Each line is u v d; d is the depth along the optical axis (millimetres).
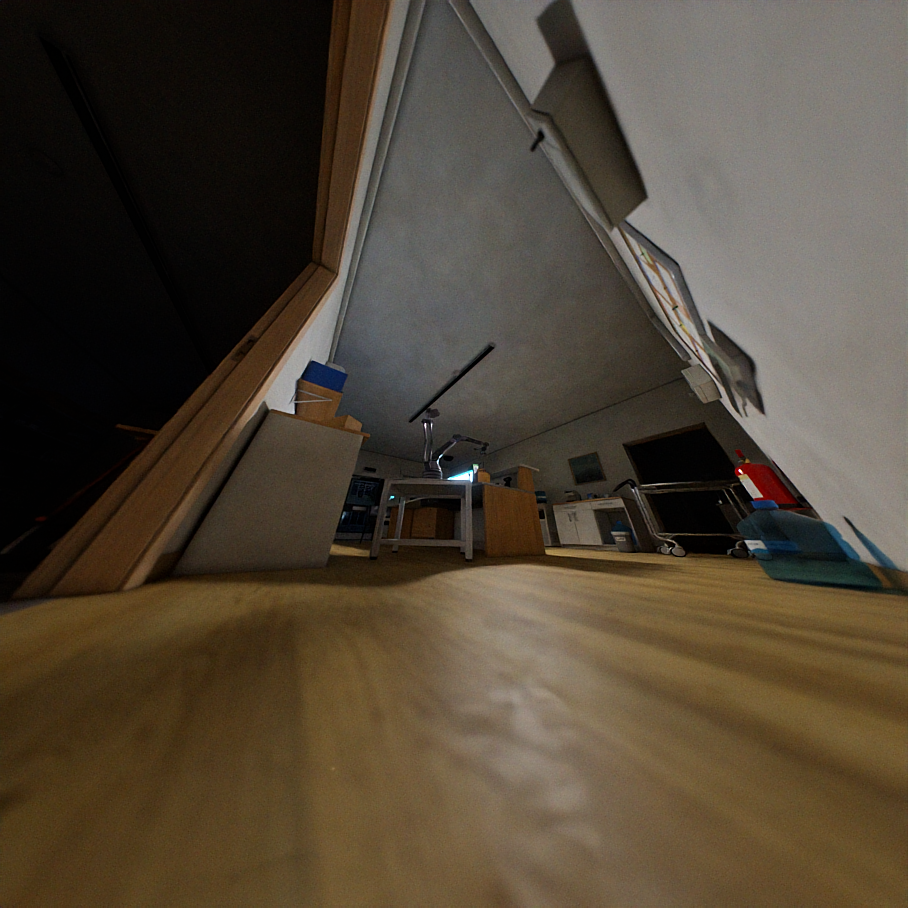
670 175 384
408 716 169
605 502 3030
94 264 1963
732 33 180
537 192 1498
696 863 95
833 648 295
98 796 114
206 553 733
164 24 1025
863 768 137
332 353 2382
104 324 2537
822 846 101
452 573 825
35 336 2431
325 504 992
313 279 1183
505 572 876
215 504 793
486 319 2379
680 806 115
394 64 897
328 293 1249
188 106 1222
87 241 1806
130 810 109
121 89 1178
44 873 88
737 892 87
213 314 2391
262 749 141
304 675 215
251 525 824
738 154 244
